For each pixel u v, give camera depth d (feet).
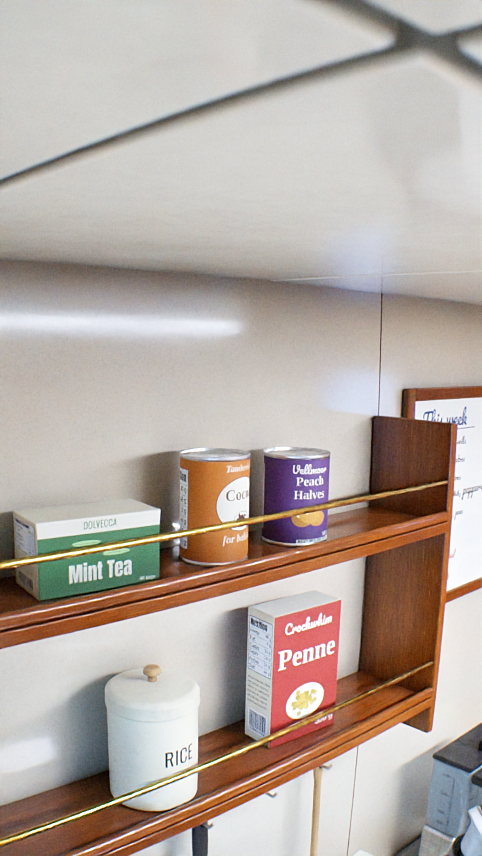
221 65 0.708
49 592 2.416
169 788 2.702
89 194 1.389
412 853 4.659
